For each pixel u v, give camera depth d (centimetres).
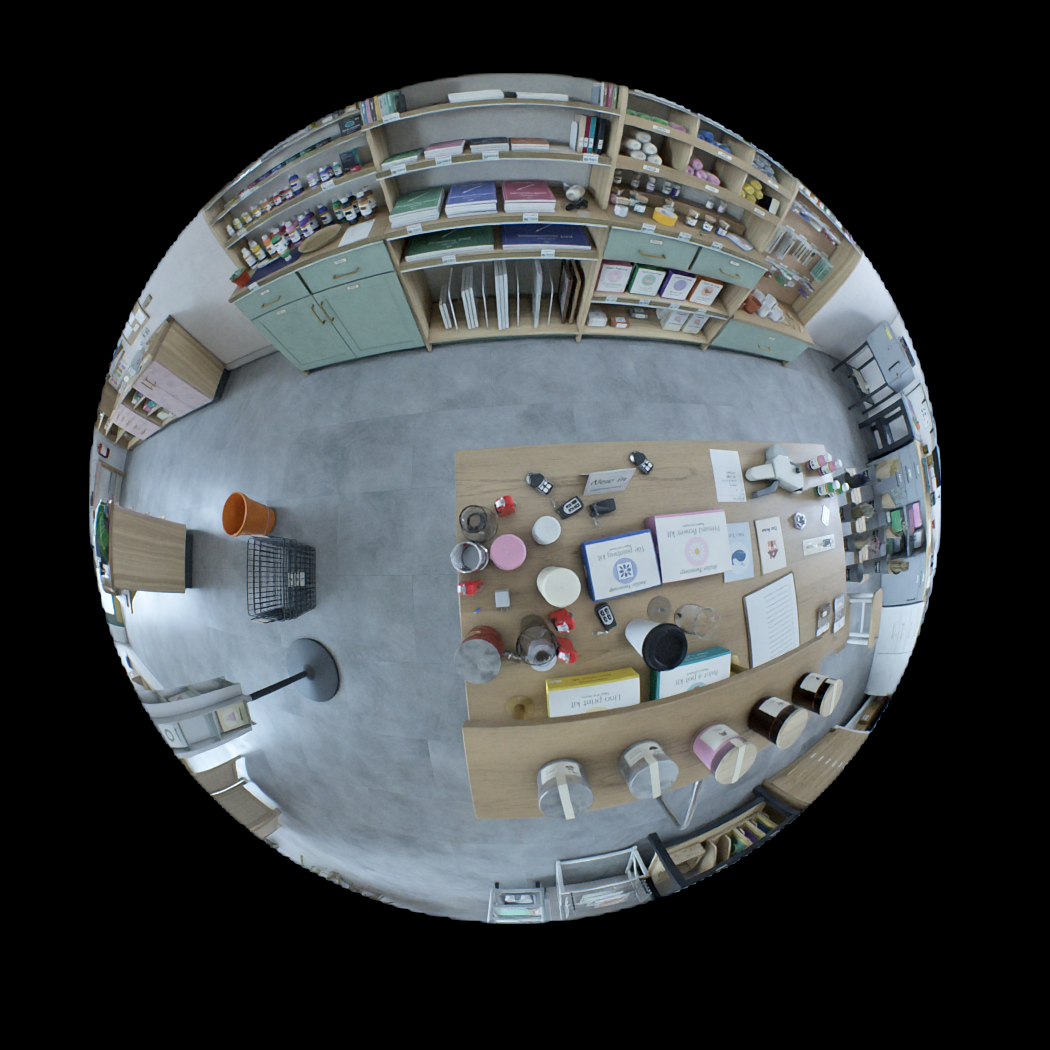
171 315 84.3
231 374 174.2
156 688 87.6
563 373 163.4
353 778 108.9
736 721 31.3
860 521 107.4
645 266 115.3
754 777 99.3
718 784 102.5
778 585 58.2
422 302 144.6
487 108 45.3
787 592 57.6
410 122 46.7
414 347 168.3
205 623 127.3
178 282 63.7
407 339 152.3
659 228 84.9
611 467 66.2
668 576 55.5
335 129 32.8
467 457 67.0
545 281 157.7
